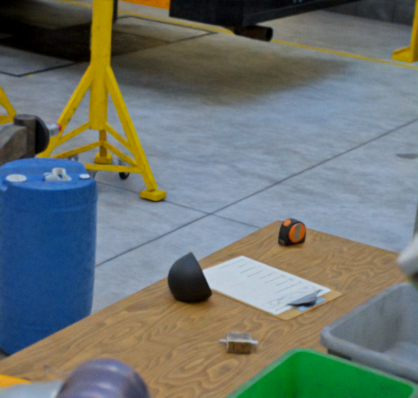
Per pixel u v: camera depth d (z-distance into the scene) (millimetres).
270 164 6538
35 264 3917
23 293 3962
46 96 7622
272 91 8236
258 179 6257
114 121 7159
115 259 5022
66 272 3954
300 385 2169
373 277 2877
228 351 2418
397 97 8348
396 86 8689
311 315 2632
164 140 6841
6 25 9811
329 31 10680
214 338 2481
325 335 2233
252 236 3089
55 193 3841
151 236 5319
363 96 8298
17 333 4031
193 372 2325
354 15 11591
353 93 8365
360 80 8794
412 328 2512
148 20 10541
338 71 9044
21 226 3885
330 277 2856
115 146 6648
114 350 2392
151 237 5307
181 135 6971
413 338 2513
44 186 3846
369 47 10082
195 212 5676
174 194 5913
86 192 3914
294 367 2154
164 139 6861
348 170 6540
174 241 5281
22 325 4013
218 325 2544
